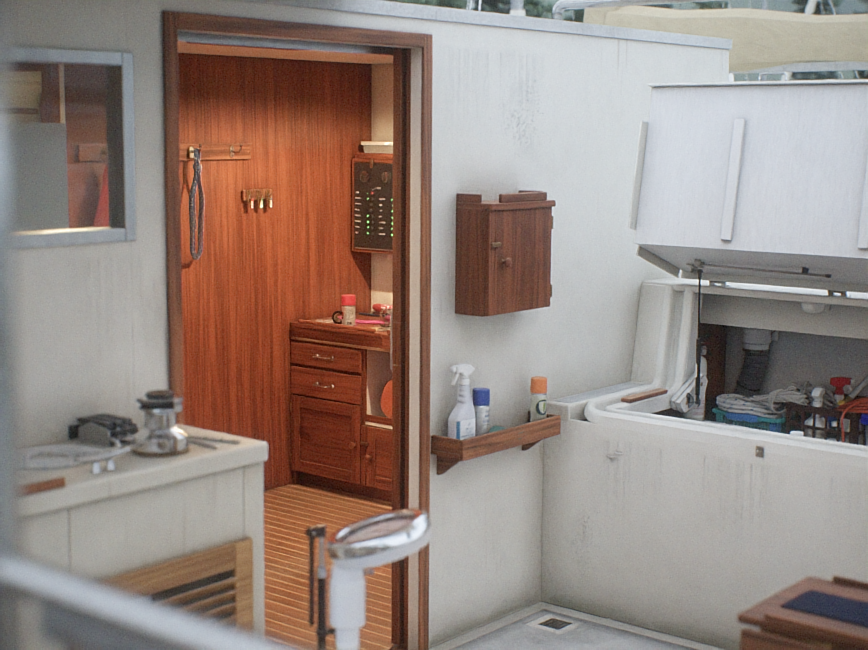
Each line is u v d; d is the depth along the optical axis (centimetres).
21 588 96.3
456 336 479.1
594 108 530.8
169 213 378.1
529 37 495.8
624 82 545.0
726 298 564.3
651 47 557.7
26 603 309.8
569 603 523.7
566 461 518.5
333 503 668.6
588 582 517.4
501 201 466.9
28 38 341.7
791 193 490.1
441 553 483.3
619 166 547.5
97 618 91.4
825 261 489.4
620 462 503.7
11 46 337.6
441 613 486.3
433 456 475.3
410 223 462.1
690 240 513.1
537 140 504.9
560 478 520.9
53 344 354.9
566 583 523.7
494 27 480.2
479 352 489.7
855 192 475.8
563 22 509.3
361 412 670.7
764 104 499.0
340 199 713.9
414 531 298.6
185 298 641.9
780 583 468.8
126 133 365.7
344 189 715.5
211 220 649.7
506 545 512.1
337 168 710.3
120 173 367.5
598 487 510.7
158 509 336.1
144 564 334.3
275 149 676.5
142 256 373.9
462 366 470.7
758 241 496.4
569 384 534.3
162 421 343.0
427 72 453.8
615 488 506.1
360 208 713.0
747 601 477.1
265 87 668.1
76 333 360.0
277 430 694.1
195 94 635.9
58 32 348.0
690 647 485.2
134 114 367.9
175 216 379.8
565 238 523.7
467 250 471.2
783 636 295.4
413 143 458.0
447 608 488.6
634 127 553.3
